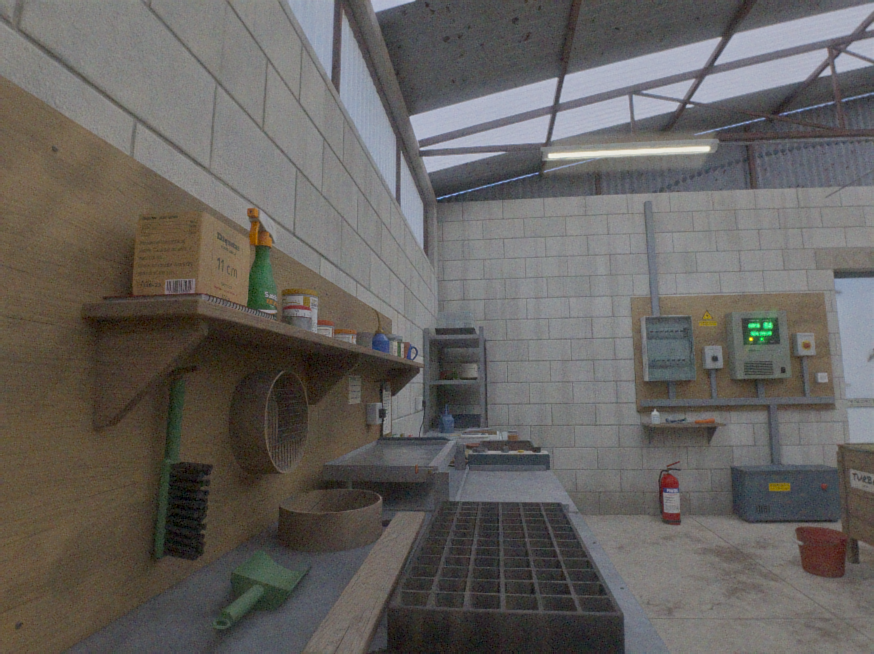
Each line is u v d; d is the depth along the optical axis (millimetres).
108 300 616
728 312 4269
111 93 666
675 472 4180
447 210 4710
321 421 1416
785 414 4128
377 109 2751
